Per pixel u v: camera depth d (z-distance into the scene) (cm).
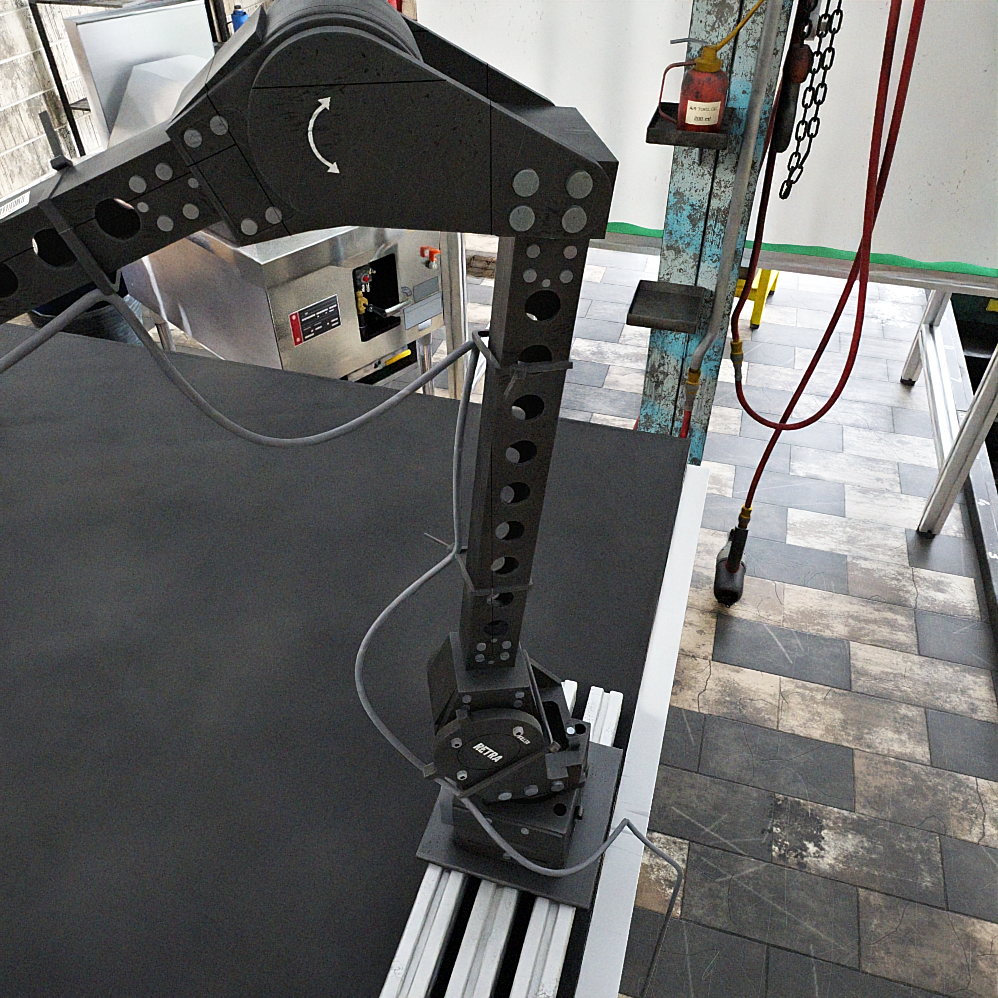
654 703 78.9
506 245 35.3
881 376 271.7
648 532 96.3
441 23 166.1
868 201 132.1
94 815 70.4
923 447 243.0
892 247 168.8
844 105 154.7
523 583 47.6
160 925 63.6
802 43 124.2
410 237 208.6
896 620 193.5
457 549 49.6
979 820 156.5
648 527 96.9
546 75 166.4
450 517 98.4
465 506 99.9
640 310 143.3
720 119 118.4
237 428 38.4
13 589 90.1
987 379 183.3
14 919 64.0
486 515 43.5
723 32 120.1
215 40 415.7
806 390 265.8
